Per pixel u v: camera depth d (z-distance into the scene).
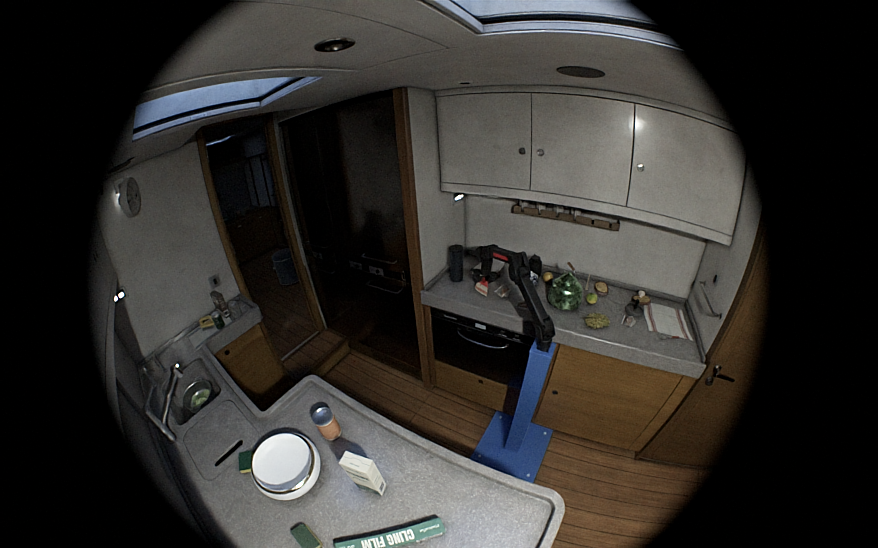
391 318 1.979
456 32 0.433
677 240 1.248
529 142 1.228
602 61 0.511
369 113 1.288
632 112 0.886
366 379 2.283
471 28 0.421
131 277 1.036
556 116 1.094
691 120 0.726
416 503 0.680
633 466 1.304
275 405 0.973
